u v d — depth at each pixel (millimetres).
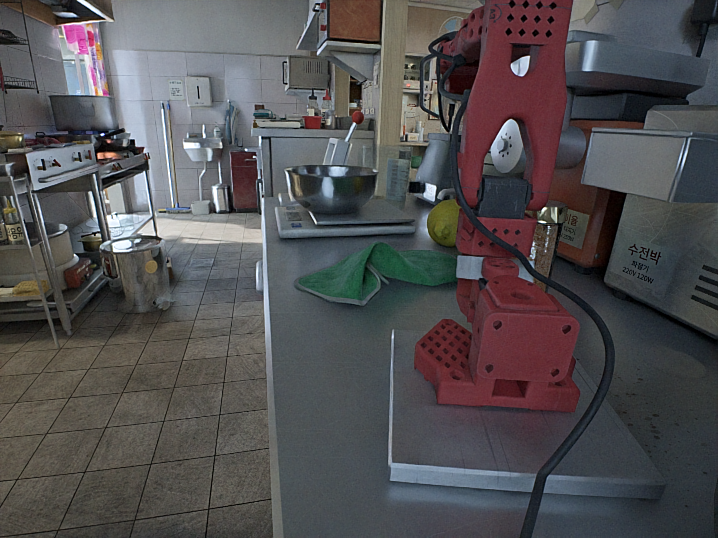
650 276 382
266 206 849
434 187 861
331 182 604
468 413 232
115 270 2039
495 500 191
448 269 482
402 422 223
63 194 2994
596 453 203
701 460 214
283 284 444
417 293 431
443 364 249
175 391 1541
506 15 225
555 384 239
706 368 303
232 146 4524
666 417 249
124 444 1271
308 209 664
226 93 4302
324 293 416
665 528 175
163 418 1396
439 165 852
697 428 239
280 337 335
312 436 229
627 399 267
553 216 354
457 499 191
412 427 220
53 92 2875
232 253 3182
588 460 198
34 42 2611
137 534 985
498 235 272
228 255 3132
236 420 1404
